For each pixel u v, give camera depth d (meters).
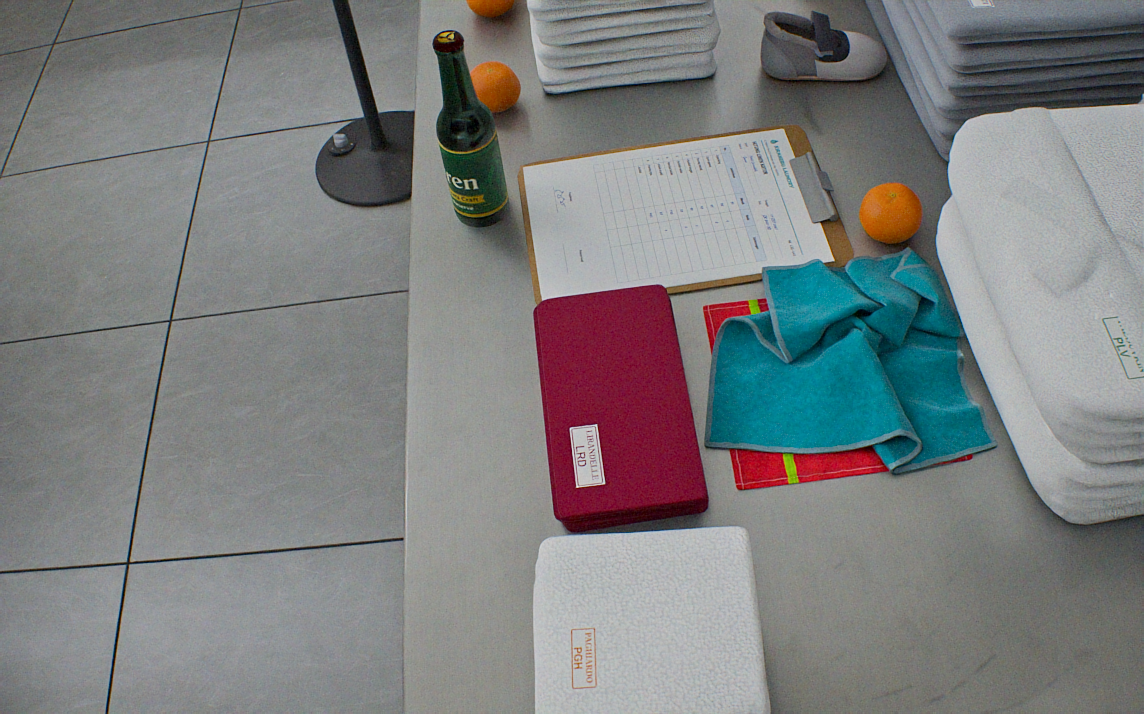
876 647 0.892
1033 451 0.924
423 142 1.333
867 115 1.291
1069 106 1.171
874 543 0.951
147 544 2.086
